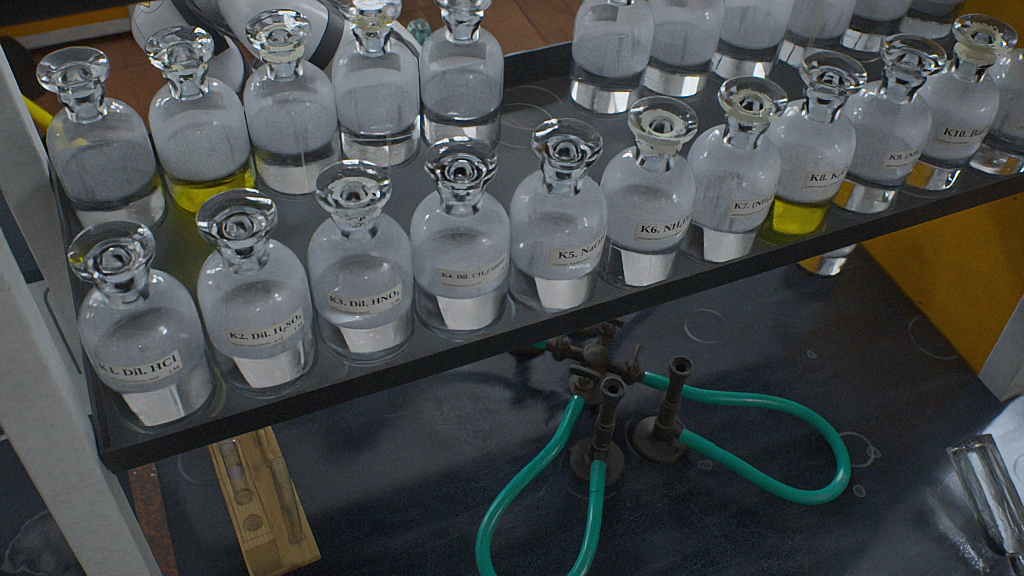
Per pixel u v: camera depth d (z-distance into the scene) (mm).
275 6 913
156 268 782
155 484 1030
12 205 809
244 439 1064
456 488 1047
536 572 987
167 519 1008
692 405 1132
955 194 833
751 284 1262
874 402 1146
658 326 1209
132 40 2907
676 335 1200
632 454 1084
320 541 999
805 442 1105
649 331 1203
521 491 1048
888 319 1232
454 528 1016
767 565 1003
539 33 3022
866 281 1274
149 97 2733
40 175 797
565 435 1029
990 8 1026
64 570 967
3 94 728
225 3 944
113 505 652
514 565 991
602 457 1034
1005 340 1122
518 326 716
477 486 1049
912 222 850
